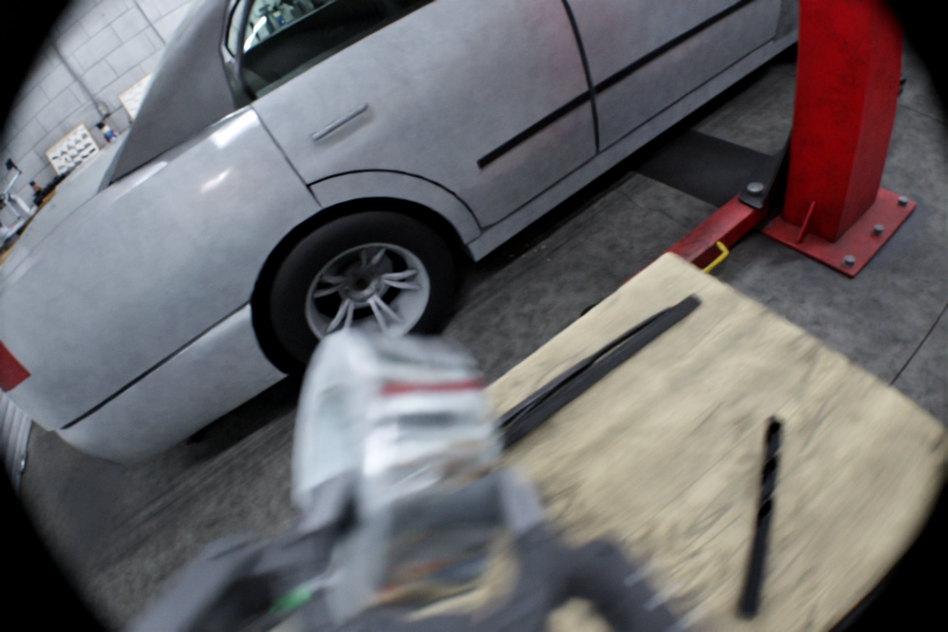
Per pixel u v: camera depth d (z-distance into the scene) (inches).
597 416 15.30
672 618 3.72
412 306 64.86
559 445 15.09
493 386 17.68
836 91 41.35
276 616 13.96
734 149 71.80
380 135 47.75
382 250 57.16
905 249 49.00
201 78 40.12
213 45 39.50
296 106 43.80
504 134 54.25
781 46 74.03
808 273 52.52
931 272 45.59
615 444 14.42
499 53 49.48
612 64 56.55
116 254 41.86
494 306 68.51
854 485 10.91
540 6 49.39
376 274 63.05
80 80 122.95
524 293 68.07
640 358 16.19
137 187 40.88
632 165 79.42
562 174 63.65
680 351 15.78
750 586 10.09
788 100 76.81
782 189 56.07
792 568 10.29
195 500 63.42
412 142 49.54
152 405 50.45
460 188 55.30
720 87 71.48
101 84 128.00
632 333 16.70
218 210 44.20
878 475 10.77
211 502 62.10
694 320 16.40
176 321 46.84
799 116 47.13
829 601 9.37
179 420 53.51
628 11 53.91
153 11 125.70
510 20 48.71
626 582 4.22
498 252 76.96
